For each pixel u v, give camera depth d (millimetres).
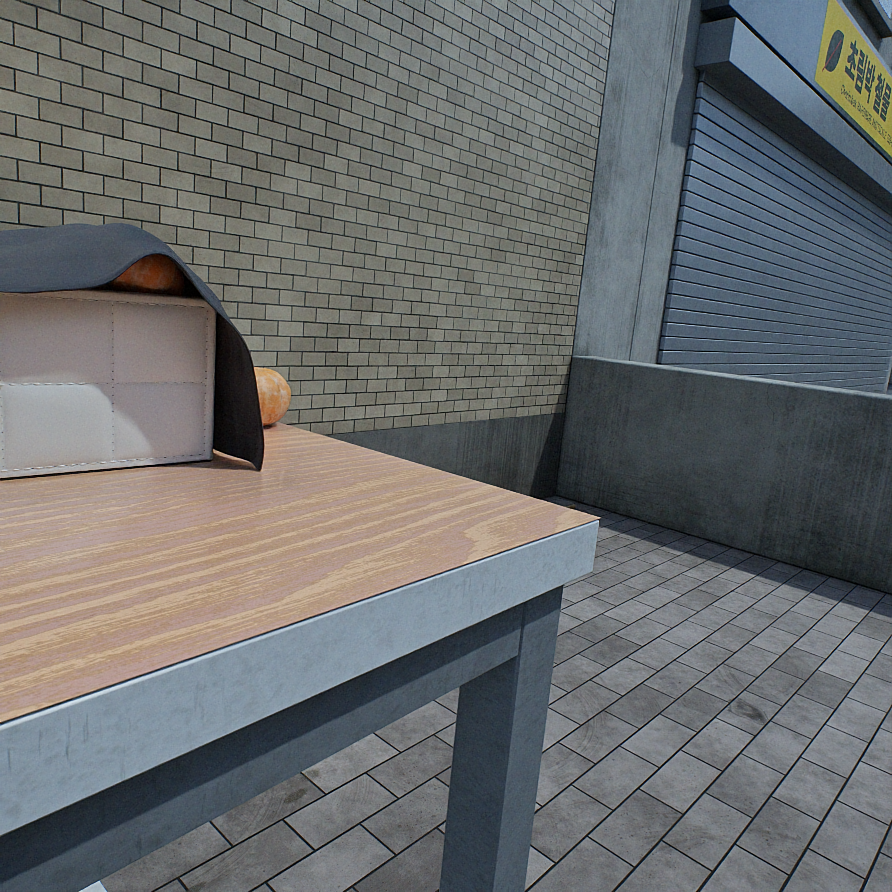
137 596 222
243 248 2140
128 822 196
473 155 2786
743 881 1228
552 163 3163
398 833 1267
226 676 199
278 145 2158
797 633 2271
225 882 1130
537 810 1357
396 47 2410
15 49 1624
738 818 1385
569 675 1877
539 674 360
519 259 3125
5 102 1629
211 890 1113
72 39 1703
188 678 190
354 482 382
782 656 2099
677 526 3266
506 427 3289
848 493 2765
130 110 1830
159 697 184
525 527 329
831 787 1506
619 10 3308
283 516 314
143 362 361
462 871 380
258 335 2237
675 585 2595
